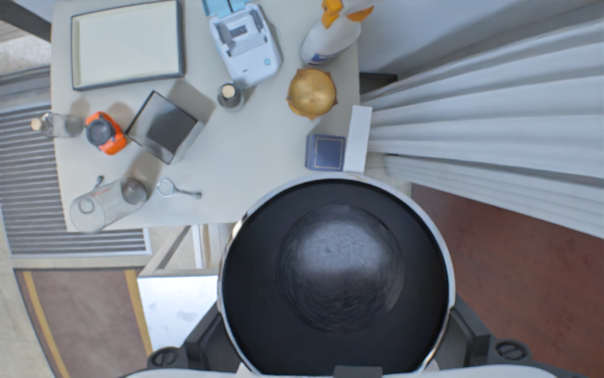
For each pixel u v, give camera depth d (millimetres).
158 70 413
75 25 363
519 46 320
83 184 425
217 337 93
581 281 551
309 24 447
